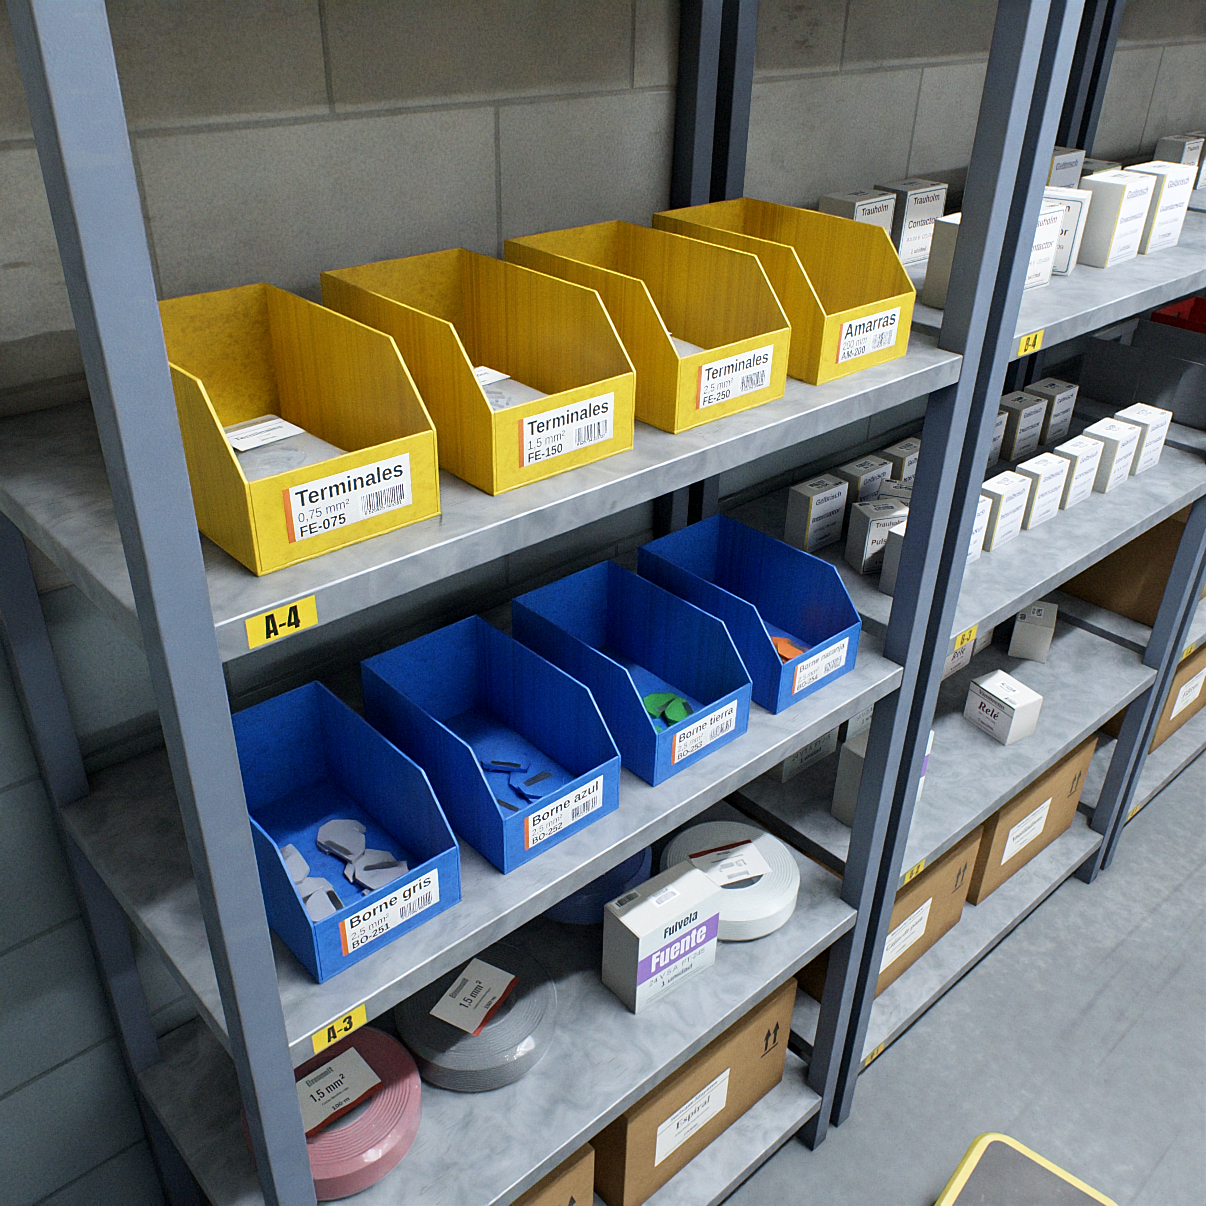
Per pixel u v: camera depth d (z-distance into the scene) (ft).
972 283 3.858
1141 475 6.375
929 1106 6.530
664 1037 4.704
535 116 4.142
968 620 4.972
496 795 3.858
